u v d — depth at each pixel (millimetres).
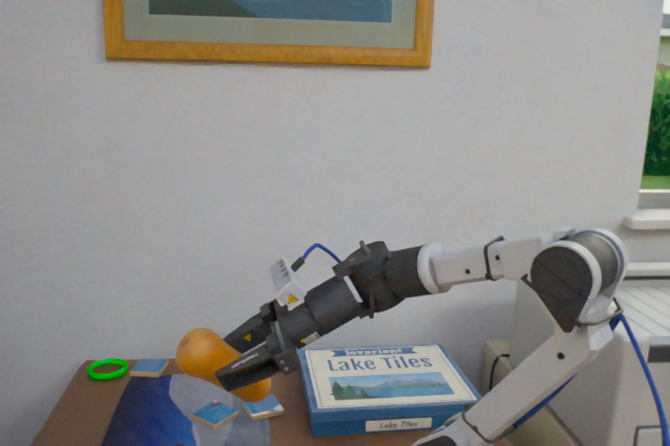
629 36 1226
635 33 1226
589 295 521
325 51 1154
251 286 1258
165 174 1187
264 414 1012
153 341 1262
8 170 1152
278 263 746
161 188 1192
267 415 1015
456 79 1207
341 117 1199
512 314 1340
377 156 1225
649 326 961
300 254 1254
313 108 1189
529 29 1200
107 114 1149
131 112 1153
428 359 1142
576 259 524
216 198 1209
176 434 961
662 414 567
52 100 1132
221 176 1200
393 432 985
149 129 1164
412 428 989
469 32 1189
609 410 852
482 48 1199
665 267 1165
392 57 1168
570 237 593
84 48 1117
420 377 1071
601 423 872
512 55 1209
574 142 1265
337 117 1199
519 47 1207
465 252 631
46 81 1123
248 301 1265
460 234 1283
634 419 852
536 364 586
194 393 1089
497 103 1228
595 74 1236
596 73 1236
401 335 1321
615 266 558
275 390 1110
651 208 1410
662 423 568
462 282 638
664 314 1012
